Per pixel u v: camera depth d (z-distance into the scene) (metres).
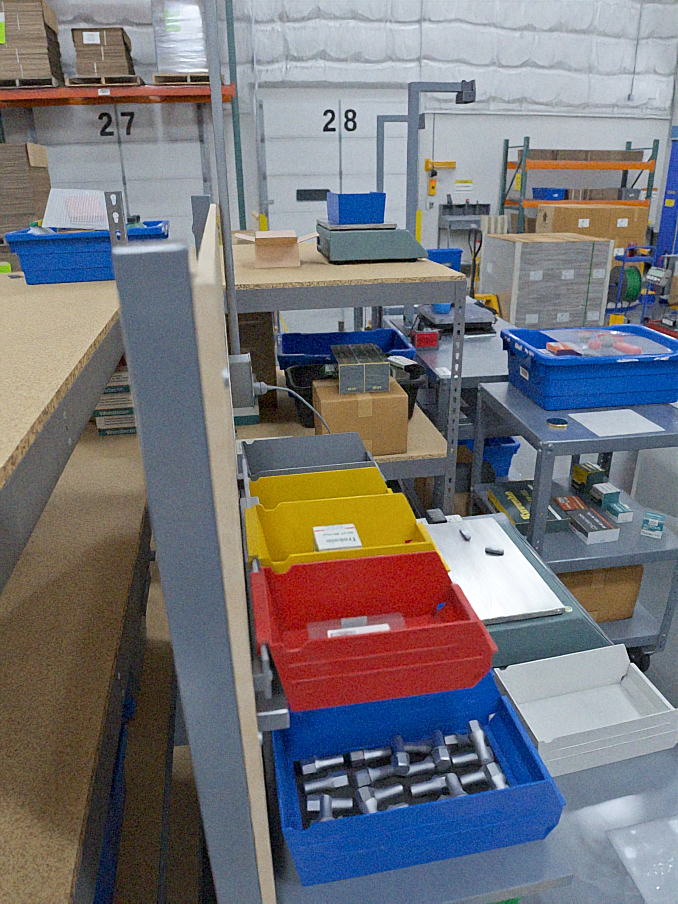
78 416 0.841
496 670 1.140
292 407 2.666
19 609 1.031
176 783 1.876
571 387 2.147
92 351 0.967
